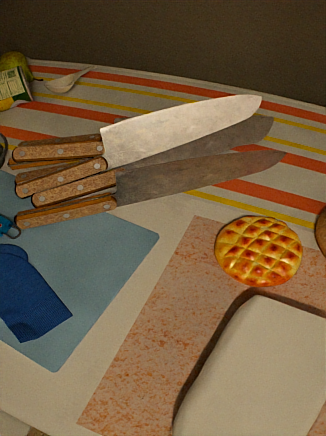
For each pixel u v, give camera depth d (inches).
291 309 15.23
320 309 16.76
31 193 21.14
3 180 22.64
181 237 19.52
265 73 28.66
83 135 23.10
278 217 19.64
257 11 24.03
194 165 19.53
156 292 17.97
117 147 20.81
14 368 16.44
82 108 25.84
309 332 14.62
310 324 14.80
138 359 16.30
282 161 21.69
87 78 27.90
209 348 16.30
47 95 27.18
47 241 19.92
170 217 20.24
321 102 28.75
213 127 20.67
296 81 28.08
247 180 21.12
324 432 13.69
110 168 21.18
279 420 12.85
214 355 14.68
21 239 20.14
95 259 19.10
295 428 12.60
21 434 15.32
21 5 30.52
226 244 18.22
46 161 21.92
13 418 15.77
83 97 26.55
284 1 22.35
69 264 19.06
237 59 28.56
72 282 18.50
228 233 18.45
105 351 16.64
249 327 15.00
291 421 12.77
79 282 18.47
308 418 12.81
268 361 14.17
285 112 24.01
